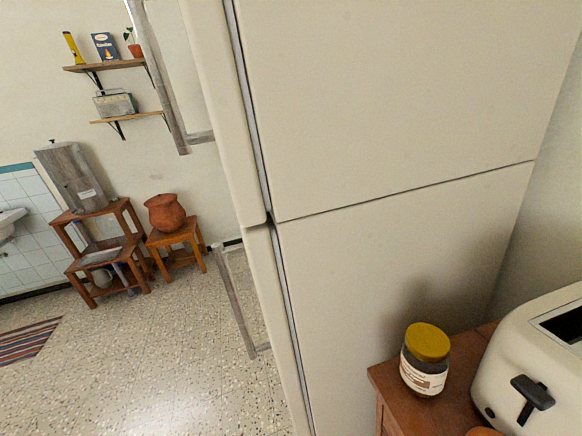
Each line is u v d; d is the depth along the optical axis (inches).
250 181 15.37
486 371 14.57
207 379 55.20
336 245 19.30
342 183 17.11
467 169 19.47
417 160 17.91
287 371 24.41
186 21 11.52
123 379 58.10
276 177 15.70
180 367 58.65
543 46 16.68
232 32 12.42
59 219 74.50
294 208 16.97
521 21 15.57
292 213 17.09
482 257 24.75
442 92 16.19
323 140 15.47
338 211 18.05
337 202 17.66
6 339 74.53
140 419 50.07
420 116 16.50
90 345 68.23
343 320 23.35
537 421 12.25
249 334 22.98
